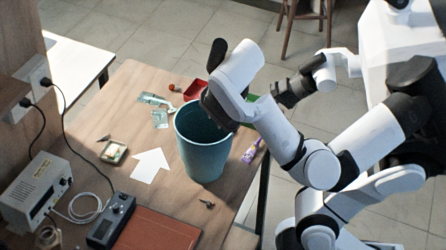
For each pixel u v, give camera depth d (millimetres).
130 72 1897
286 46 3223
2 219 1425
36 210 1388
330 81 1687
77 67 1910
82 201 1483
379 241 2345
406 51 1193
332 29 3528
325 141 2780
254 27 3523
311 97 3030
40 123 1555
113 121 1715
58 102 1774
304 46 3382
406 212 2462
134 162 1591
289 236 2098
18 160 1502
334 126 2863
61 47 1994
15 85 1152
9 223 1421
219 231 1422
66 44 2008
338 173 1085
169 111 1738
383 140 1099
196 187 1528
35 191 1400
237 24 3544
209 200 1481
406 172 1457
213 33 3463
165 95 1812
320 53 1683
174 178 1550
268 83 3110
